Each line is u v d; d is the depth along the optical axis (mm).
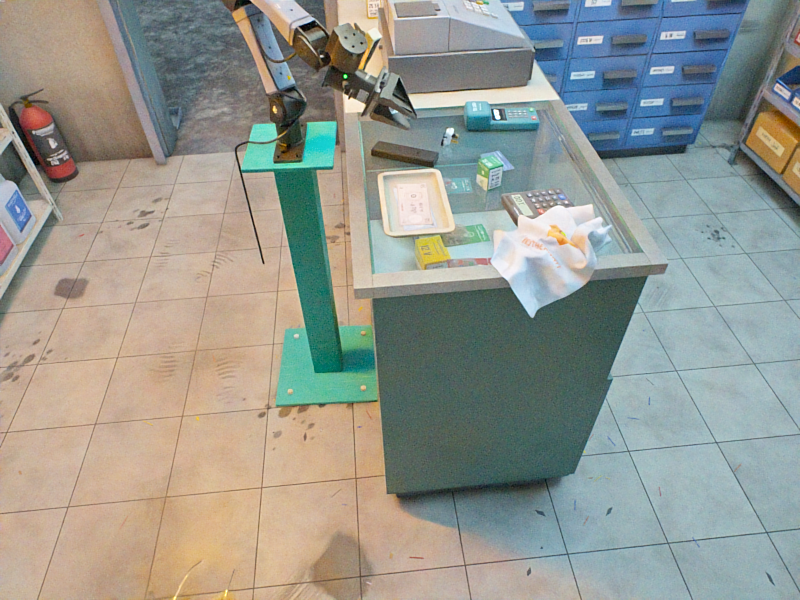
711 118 3402
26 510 1755
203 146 3308
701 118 2958
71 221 2813
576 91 2788
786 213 2744
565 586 1568
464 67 1590
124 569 1624
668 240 2617
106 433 1945
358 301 2375
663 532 1668
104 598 1570
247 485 1799
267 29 1307
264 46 1308
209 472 1834
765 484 1767
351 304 2363
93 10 2670
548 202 1217
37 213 2663
